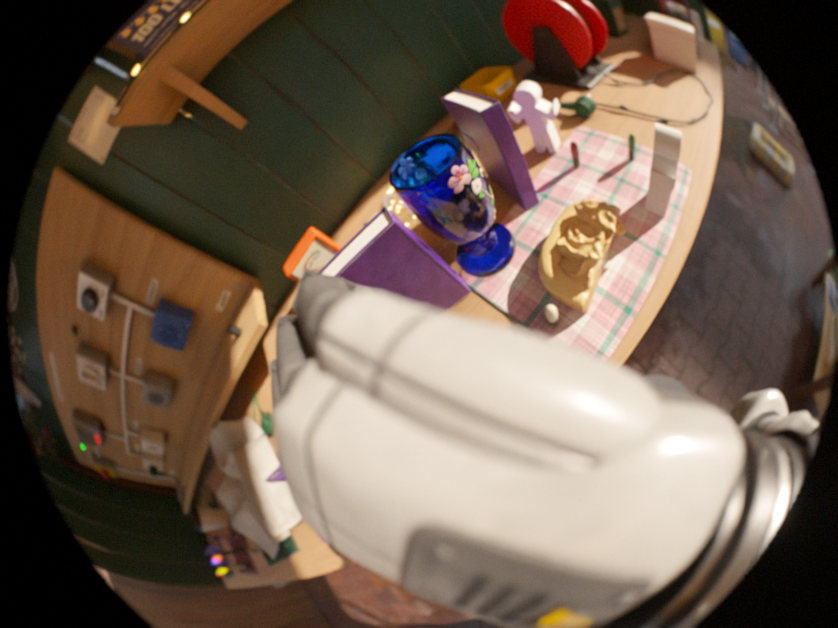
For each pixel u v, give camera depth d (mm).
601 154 254
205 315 403
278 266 493
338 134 395
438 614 720
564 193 270
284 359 61
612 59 281
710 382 569
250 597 724
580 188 260
